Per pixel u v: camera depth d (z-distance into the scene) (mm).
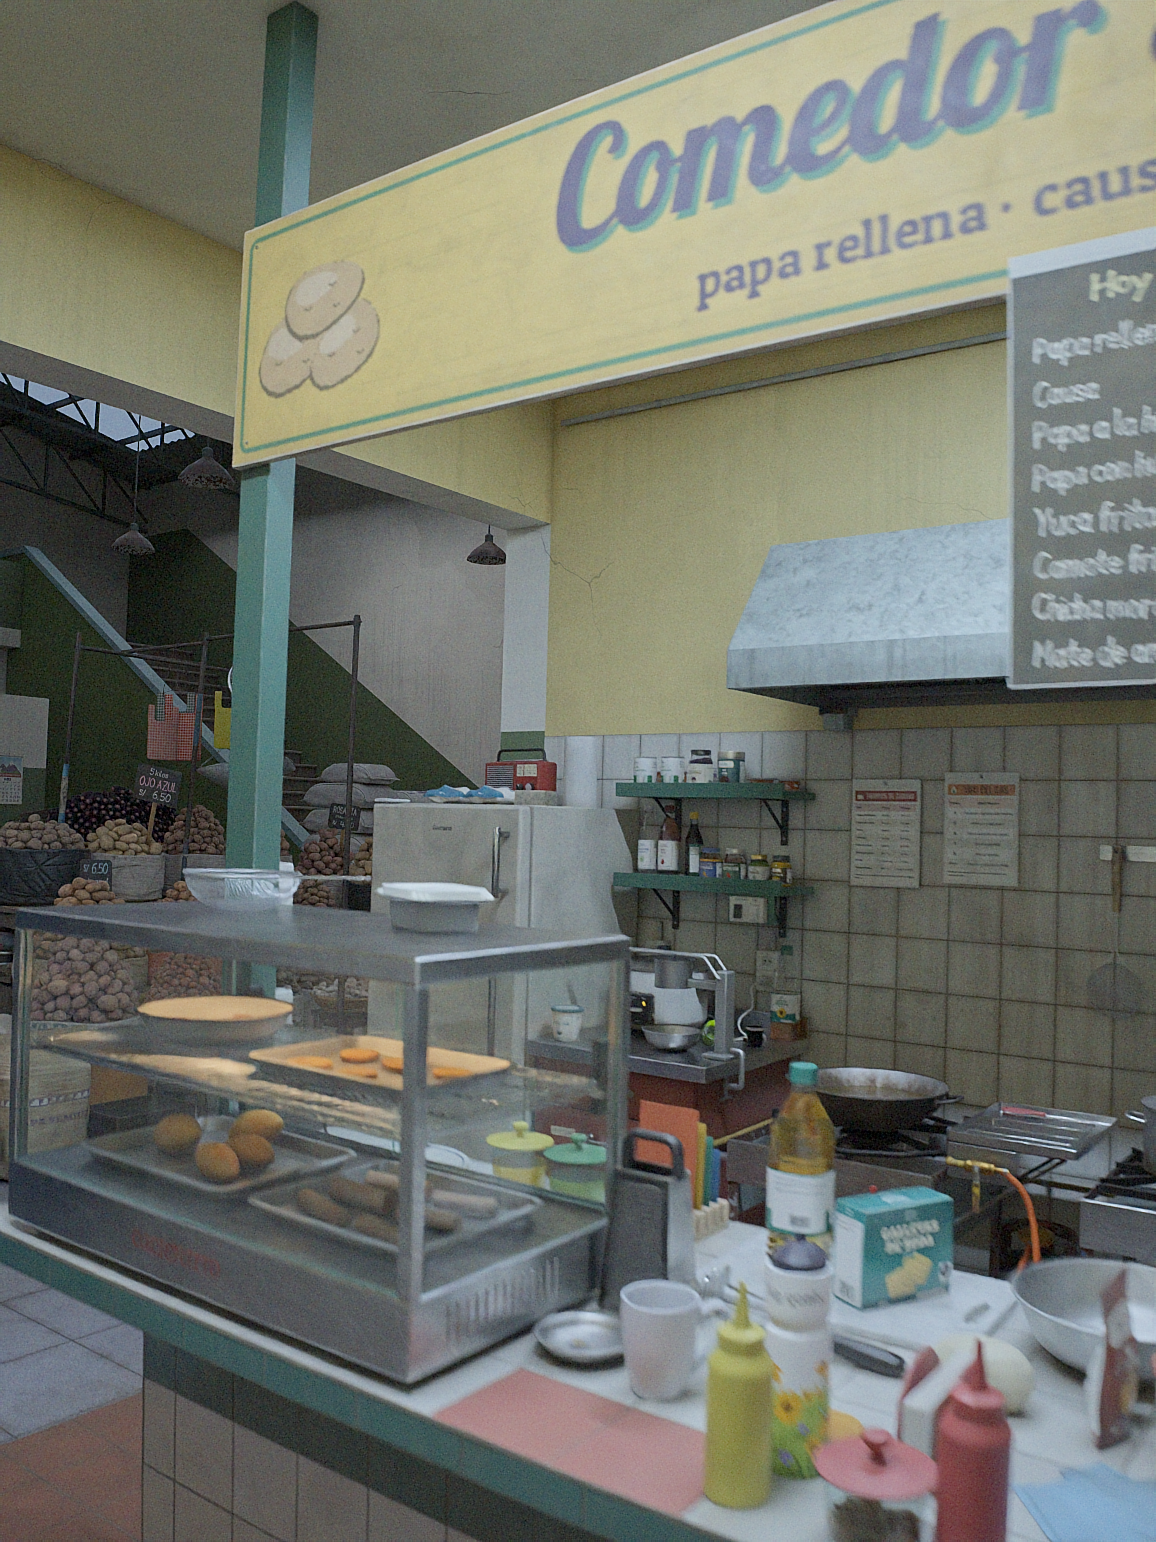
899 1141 3175
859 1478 990
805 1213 1612
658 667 4064
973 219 1411
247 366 2184
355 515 17279
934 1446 1109
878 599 3053
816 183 1533
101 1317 3570
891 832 3554
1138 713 3178
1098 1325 1457
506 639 4453
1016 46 1387
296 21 2202
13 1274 3868
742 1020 3802
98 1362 3270
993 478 3433
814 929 3693
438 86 2477
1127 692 3195
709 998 3893
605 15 2235
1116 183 1316
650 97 1691
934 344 3527
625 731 4129
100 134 2667
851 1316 1486
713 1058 3295
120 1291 1548
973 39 1418
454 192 1904
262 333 2164
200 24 2276
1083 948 3232
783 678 3104
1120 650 1286
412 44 2336
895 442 3610
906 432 3591
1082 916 3238
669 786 3759
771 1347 1142
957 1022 3423
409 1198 1276
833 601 3129
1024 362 1359
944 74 1438
